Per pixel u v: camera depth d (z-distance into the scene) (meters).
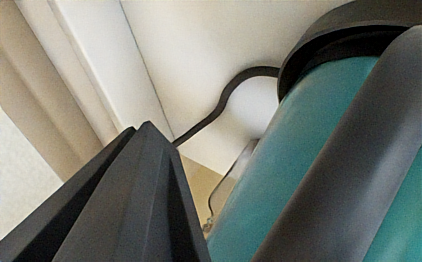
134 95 0.448
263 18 0.302
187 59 0.393
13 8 0.323
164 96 0.473
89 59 0.383
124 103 0.440
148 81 0.457
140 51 0.431
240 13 0.311
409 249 0.175
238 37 0.331
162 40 0.394
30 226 0.073
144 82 0.453
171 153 0.093
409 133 0.129
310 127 0.218
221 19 0.327
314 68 0.253
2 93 0.341
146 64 0.443
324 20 0.256
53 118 0.392
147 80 0.455
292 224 0.119
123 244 0.059
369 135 0.127
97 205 0.069
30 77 0.355
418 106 0.131
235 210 0.219
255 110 0.391
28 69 0.351
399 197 0.183
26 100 0.361
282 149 0.222
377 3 0.231
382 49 0.224
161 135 0.094
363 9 0.234
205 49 0.367
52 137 0.398
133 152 0.081
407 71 0.136
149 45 0.413
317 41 0.258
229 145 0.470
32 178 0.408
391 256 0.175
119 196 0.068
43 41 0.362
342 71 0.229
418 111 0.131
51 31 0.364
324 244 0.114
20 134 0.379
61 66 0.386
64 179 0.434
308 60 0.285
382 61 0.143
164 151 0.091
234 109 0.410
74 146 0.426
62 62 0.385
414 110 0.131
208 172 0.653
